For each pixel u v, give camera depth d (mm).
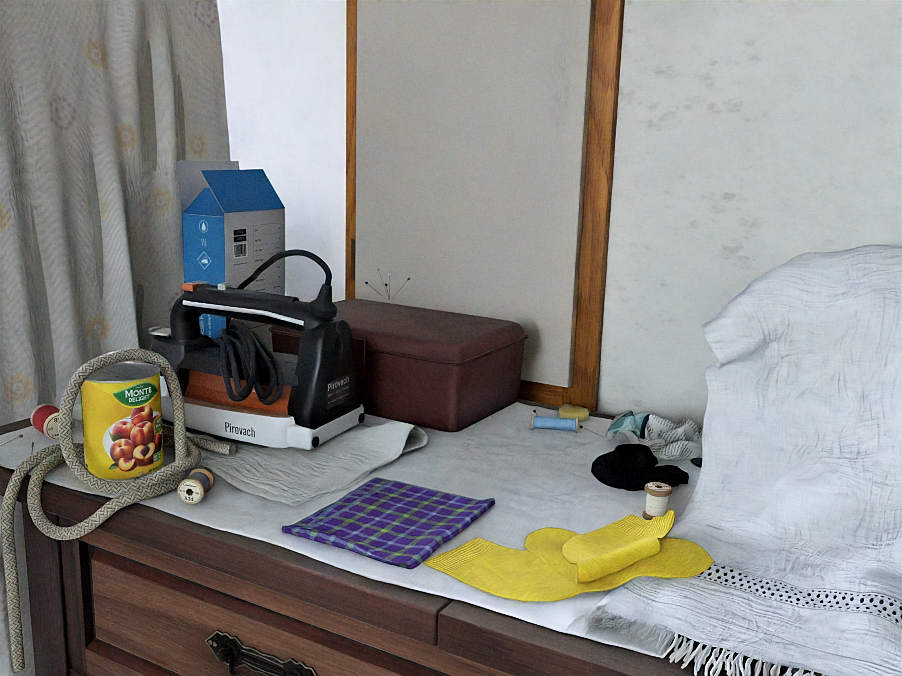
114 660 897
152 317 1311
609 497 869
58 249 1161
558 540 767
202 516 798
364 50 1305
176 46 1314
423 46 1256
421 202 1302
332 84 1386
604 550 739
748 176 1102
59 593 919
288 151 1451
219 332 1081
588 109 1166
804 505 743
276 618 778
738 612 654
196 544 771
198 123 1360
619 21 1131
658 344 1197
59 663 941
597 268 1202
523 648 620
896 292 735
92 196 1209
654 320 1194
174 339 1046
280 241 1268
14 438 982
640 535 772
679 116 1131
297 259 1481
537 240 1220
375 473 912
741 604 664
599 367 1240
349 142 1367
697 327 1167
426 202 1297
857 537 734
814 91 1048
